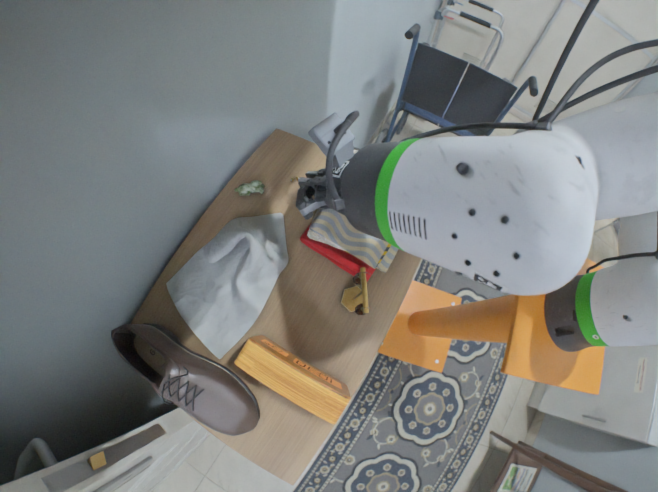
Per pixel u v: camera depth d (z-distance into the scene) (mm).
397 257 381
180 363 266
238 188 414
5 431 126
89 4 108
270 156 460
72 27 109
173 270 375
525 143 101
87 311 260
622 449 362
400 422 963
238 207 418
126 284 324
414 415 973
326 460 897
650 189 84
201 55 256
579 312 257
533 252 88
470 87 753
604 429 443
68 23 103
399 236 173
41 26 85
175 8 183
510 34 1242
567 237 77
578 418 584
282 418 291
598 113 110
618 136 95
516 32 1200
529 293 103
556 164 85
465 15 939
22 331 162
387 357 1091
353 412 992
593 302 233
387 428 954
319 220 355
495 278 115
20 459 103
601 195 118
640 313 155
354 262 363
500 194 100
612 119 99
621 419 401
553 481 538
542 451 706
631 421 359
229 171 455
